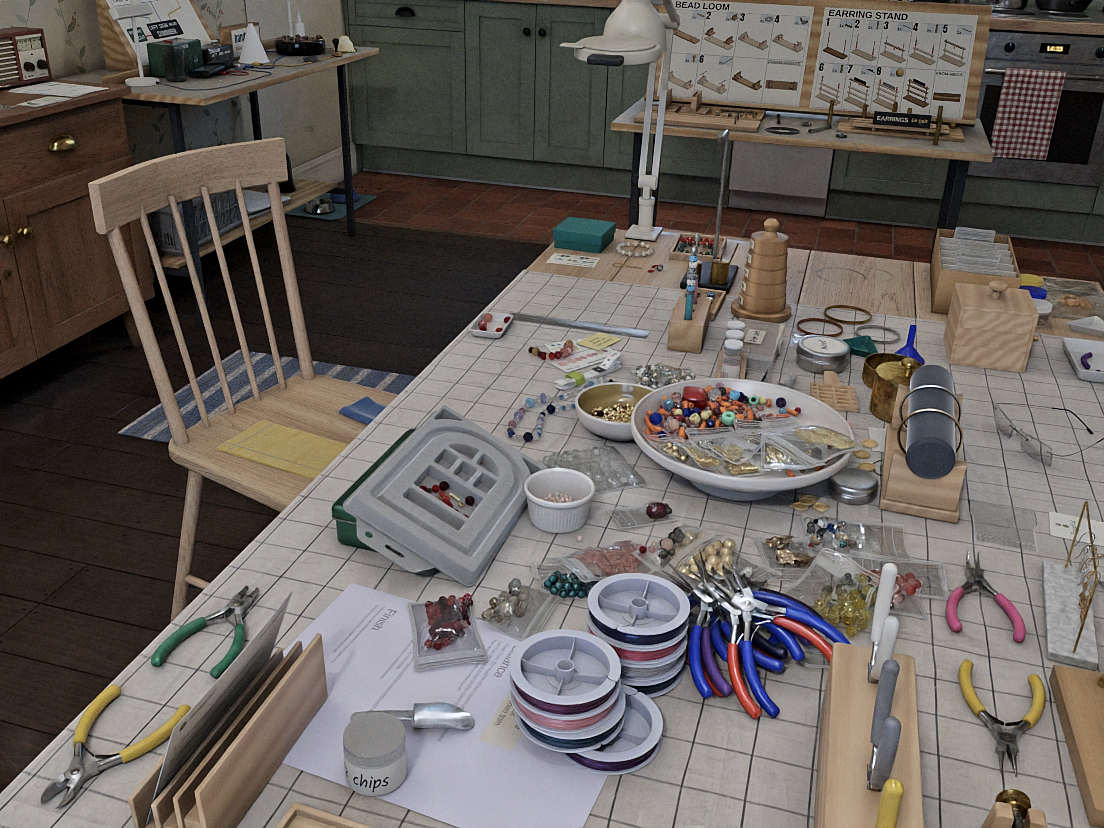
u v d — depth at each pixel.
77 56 3.355
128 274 1.675
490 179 5.212
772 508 1.099
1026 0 4.477
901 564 1.013
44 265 2.773
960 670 0.862
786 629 0.869
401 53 5.006
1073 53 4.158
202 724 0.705
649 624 0.847
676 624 0.827
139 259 3.136
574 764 0.769
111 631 2.049
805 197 4.813
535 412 1.286
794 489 1.135
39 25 3.183
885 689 0.669
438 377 1.371
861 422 1.285
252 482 1.691
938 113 2.864
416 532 0.963
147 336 1.717
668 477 1.152
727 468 1.071
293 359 3.226
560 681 0.780
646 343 1.492
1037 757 0.788
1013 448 1.234
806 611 0.870
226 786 0.688
